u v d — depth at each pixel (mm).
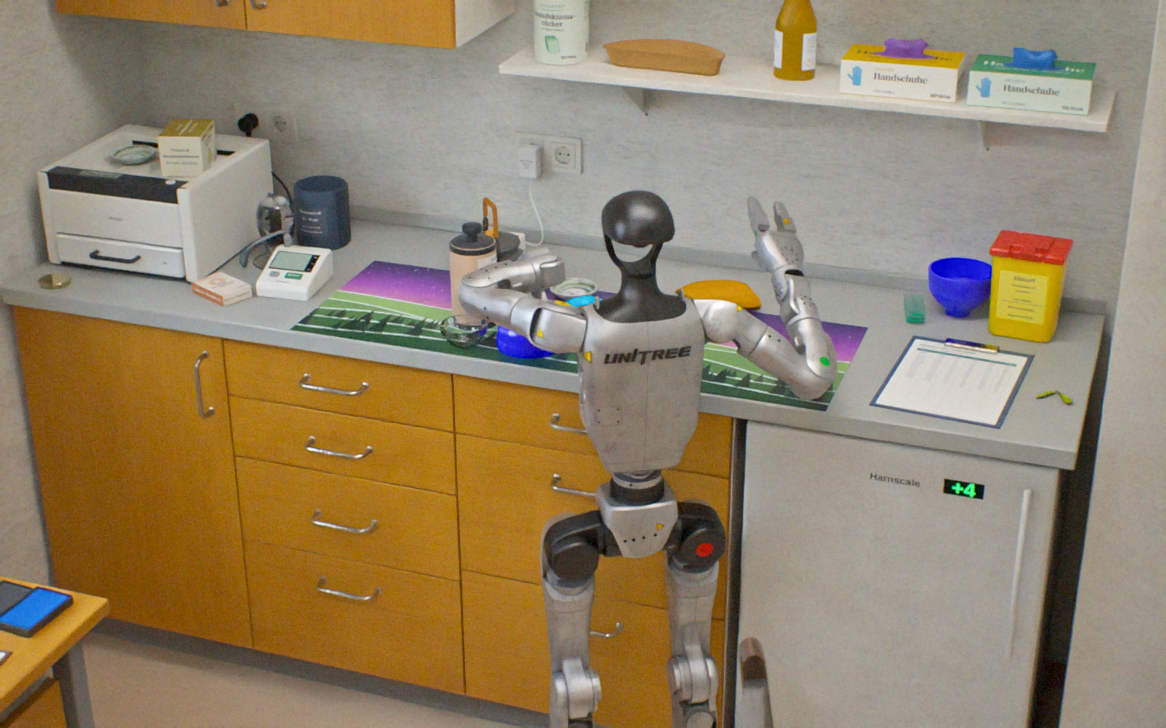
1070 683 3189
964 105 3167
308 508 3567
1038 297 3255
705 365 3213
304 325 3389
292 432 3500
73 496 3783
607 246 2883
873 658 3243
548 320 2876
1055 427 2985
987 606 3115
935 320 3395
